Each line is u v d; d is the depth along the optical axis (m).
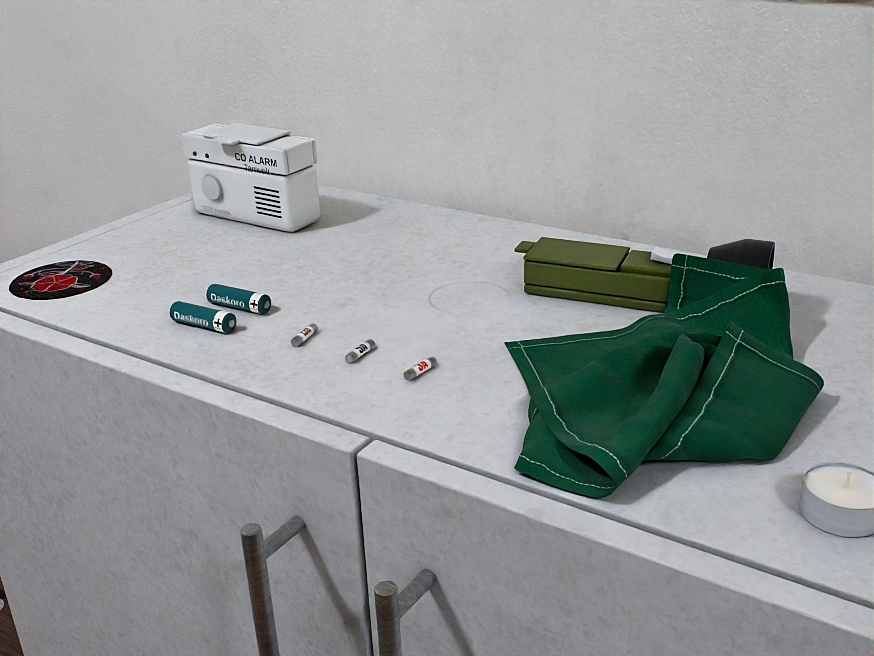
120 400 0.633
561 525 0.463
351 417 0.554
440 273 0.741
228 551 0.632
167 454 0.627
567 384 0.543
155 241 0.824
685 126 0.745
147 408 0.619
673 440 0.493
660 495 0.478
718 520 0.459
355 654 0.597
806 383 0.537
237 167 0.834
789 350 0.589
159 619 0.721
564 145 0.808
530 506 0.476
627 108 0.765
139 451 0.645
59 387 0.670
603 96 0.772
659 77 0.741
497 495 0.485
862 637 0.393
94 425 0.664
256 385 0.592
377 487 0.525
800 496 0.474
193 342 0.648
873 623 0.398
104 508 0.702
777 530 0.451
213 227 0.851
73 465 0.702
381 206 0.887
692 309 0.640
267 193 0.822
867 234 0.701
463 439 0.530
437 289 0.713
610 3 0.740
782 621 0.412
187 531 0.651
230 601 0.655
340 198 0.912
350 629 0.590
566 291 0.686
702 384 0.523
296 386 0.589
